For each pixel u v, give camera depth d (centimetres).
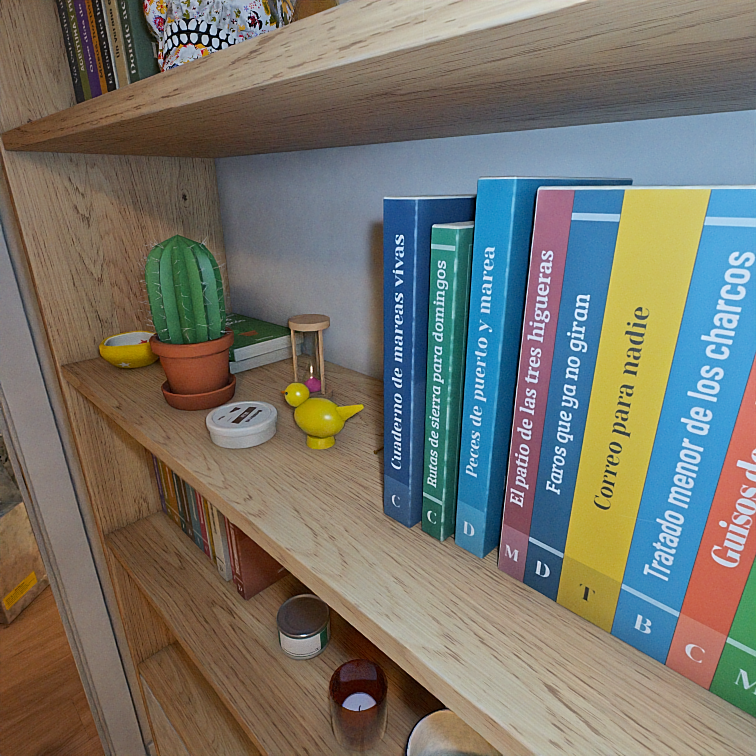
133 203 72.3
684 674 25.1
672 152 35.7
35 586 206.4
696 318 20.6
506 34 15.7
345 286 64.8
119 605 87.5
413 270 29.4
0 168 88.6
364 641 62.4
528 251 27.1
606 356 23.6
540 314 25.5
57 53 61.8
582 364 24.6
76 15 56.9
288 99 26.9
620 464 24.6
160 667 92.4
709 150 34.2
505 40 16.3
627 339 22.7
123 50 51.3
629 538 25.3
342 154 58.9
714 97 27.3
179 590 70.5
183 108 29.7
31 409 100.7
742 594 22.2
